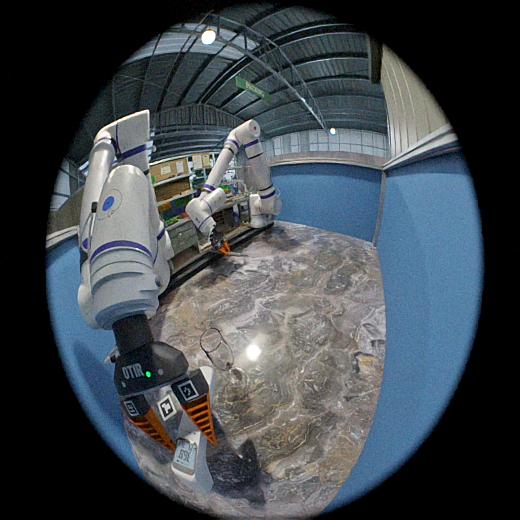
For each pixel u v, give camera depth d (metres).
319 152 6.464
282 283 0.682
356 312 0.464
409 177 0.253
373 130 3.626
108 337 0.288
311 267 0.764
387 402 0.133
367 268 0.681
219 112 4.336
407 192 0.293
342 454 0.100
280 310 0.546
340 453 0.105
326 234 1.143
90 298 0.078
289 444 0.167
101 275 0.053
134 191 0.101
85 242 0.079
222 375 0.342
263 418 0.235
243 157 10.357
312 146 6.633
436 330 0.075
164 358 0.085
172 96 1.958
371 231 0.915
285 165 1.213
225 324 0.509
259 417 0.238
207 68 1.479
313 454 0.129
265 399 0.281
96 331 0.201
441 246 0.098
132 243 0.090
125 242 0.081
